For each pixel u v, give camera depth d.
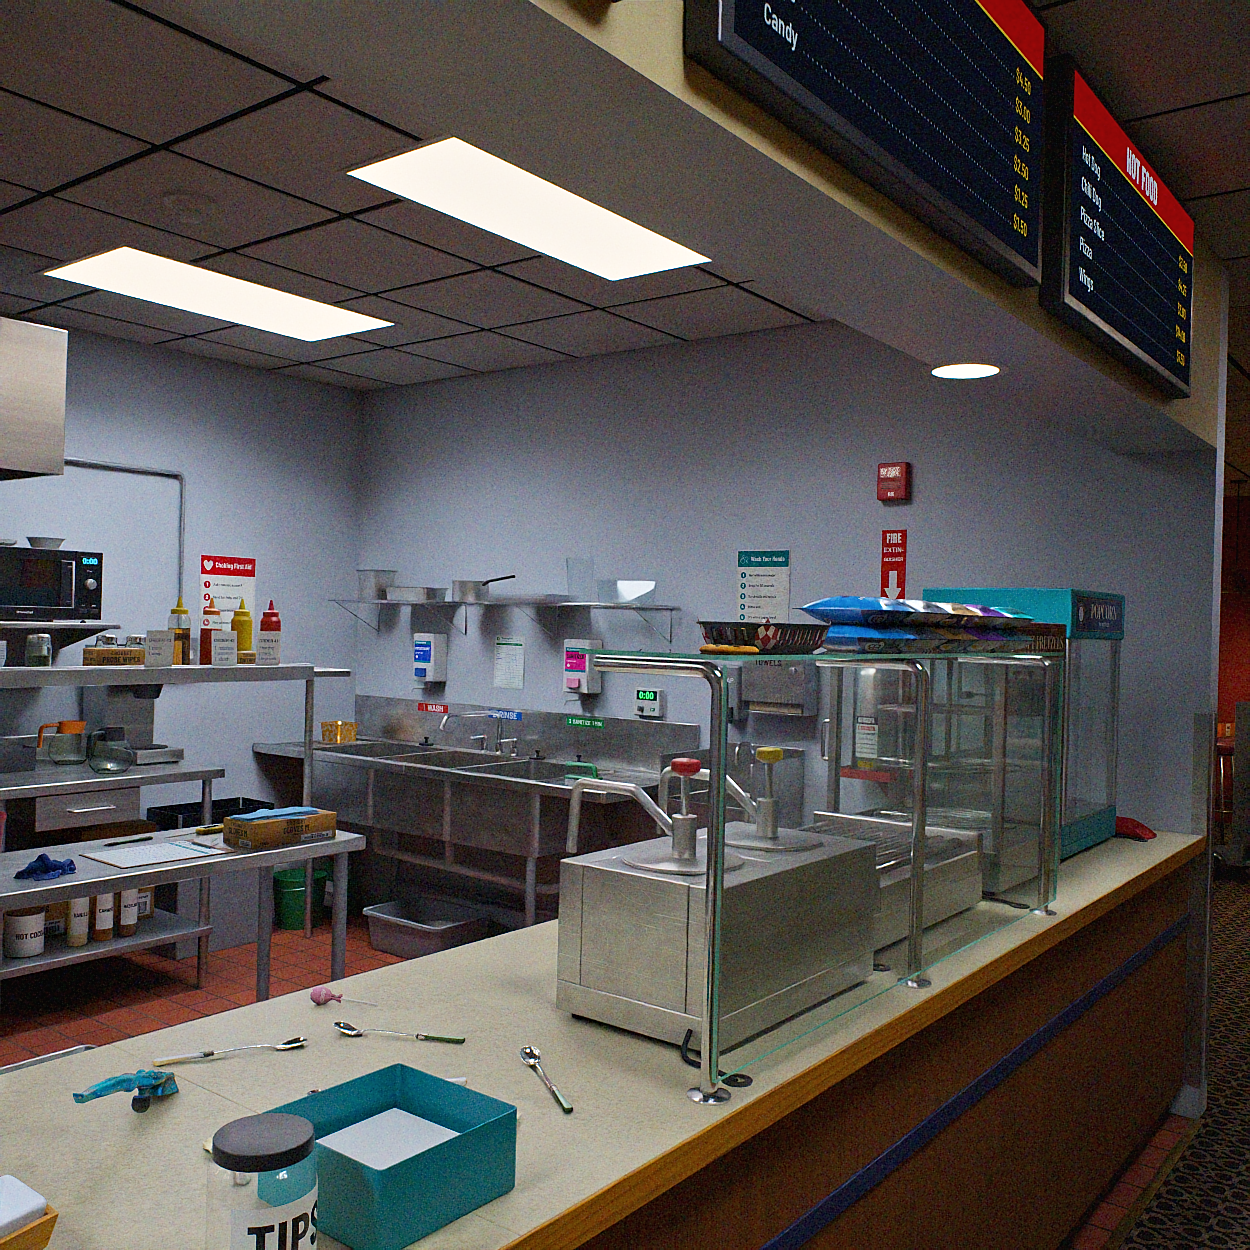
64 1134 1.390
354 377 5.915
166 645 2.941
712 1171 1.546
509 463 5.619
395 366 5.627
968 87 1.903
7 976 4.127
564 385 5.413
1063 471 4.017
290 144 3.004
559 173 1.590
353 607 6.261
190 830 3.396
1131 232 2.690
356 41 1.240
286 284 4.282
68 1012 4.432
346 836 3.369
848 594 4.508
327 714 6.141
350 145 3.000
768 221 1.755
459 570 5.816
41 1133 1.391
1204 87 2.558
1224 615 9.843
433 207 3.422
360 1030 1.750
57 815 4.250
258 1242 1.046
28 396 3.940
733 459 4.839
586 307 4.480
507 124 1.437
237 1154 1.050
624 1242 1.395
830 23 1.529
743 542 4.803
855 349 4.507
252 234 3.726
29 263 4.108
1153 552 3.836
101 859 2.952
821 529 4.584
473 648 5.747
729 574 4.842
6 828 4.850
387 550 6.148
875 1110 1.938
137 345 5.259
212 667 3.039
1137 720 3.858
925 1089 2.102
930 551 4.307
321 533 6.084
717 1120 1.481
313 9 1.177
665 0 1.328
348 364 5.611
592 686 5.192
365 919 5.912
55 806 4.244
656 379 5.089
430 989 1.970
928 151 1.784
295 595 5.964
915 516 4.346
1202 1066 3.752
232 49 2.507
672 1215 1.474
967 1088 2.246
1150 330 2.843
